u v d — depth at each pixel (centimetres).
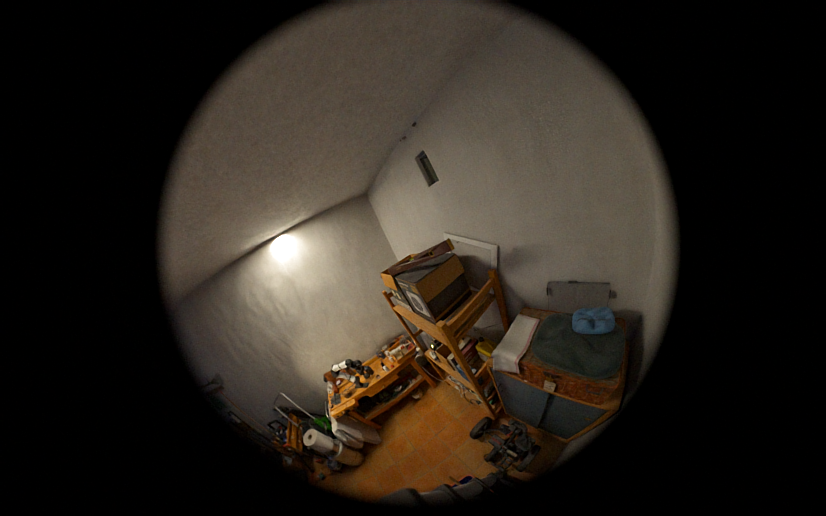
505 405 87.8
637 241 23.1
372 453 86.9
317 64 21.4
